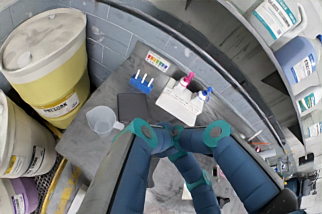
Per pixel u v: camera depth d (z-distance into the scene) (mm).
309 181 599
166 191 440
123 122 459
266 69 417
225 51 465
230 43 424
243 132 812
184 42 517
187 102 618
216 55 502
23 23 229
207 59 540
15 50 216
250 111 661
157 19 462
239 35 375
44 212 489
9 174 185
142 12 414
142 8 431
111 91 510
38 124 590
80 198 748
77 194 752
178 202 437
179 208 426
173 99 639
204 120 691
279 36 164
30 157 376
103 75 969
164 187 444
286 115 519
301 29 112
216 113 770
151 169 424
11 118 248
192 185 70
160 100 600
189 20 419
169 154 77
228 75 508
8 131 210
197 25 424
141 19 482
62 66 406
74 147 356
